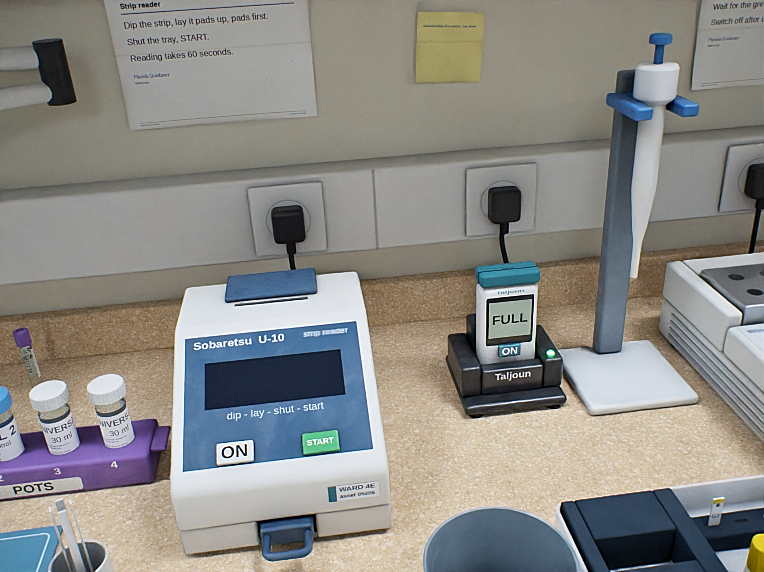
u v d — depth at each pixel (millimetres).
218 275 919
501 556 510
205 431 610
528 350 782
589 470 690
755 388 702
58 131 818
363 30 812
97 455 689
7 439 682
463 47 829
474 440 738
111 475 692
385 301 940
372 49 822
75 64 790
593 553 550
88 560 541
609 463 697
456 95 857
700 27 852
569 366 827
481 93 859
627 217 770
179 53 793
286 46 804
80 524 659
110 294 912
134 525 655
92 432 721
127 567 612
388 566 600
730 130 901
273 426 614
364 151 872
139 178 845
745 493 628
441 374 847
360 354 654
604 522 578
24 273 834
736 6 847
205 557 618
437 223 871
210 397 627
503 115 874
